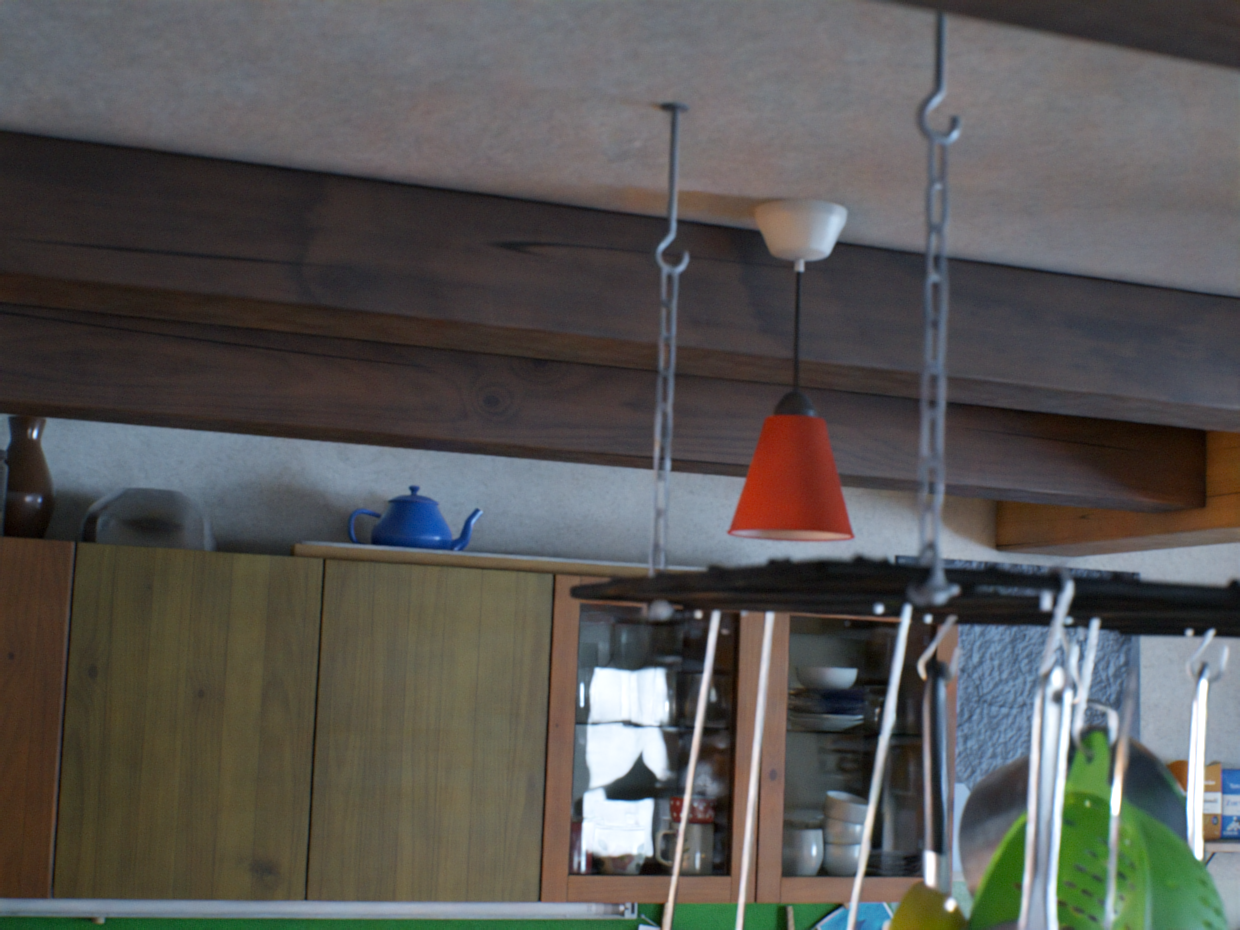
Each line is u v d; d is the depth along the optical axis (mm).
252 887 3103
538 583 3324
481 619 3282
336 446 3563
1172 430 3388
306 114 1753
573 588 1593
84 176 1859
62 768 3015
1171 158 1772
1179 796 1765
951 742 3579
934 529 1224
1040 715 1239
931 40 1488
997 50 1504
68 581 3039
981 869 1707
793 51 1528
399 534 3393
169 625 3095
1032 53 1506
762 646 3461
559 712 3314
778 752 3453
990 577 1227
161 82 1674
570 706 3322
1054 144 1746
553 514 3701
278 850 3123
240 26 1522
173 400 2774
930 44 1497
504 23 1492
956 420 3233
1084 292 2257
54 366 2719
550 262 2023
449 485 3633
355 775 3181
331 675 3182
